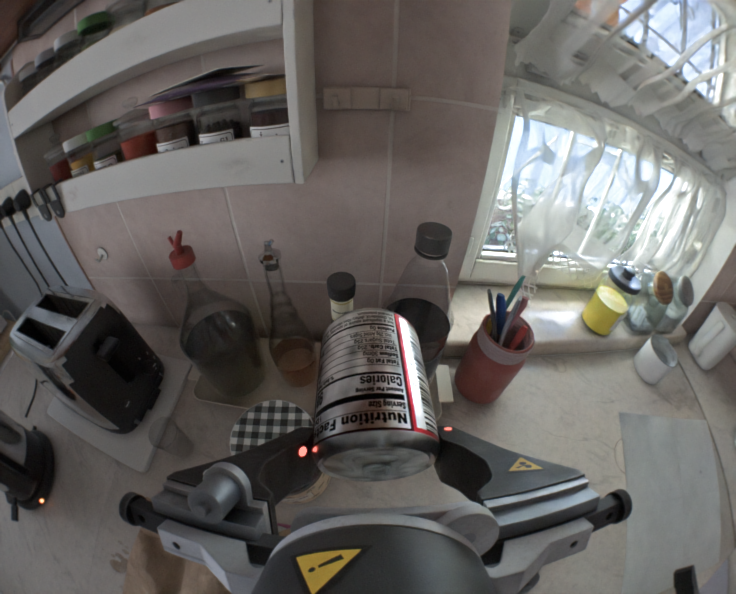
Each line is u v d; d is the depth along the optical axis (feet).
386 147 0.916
